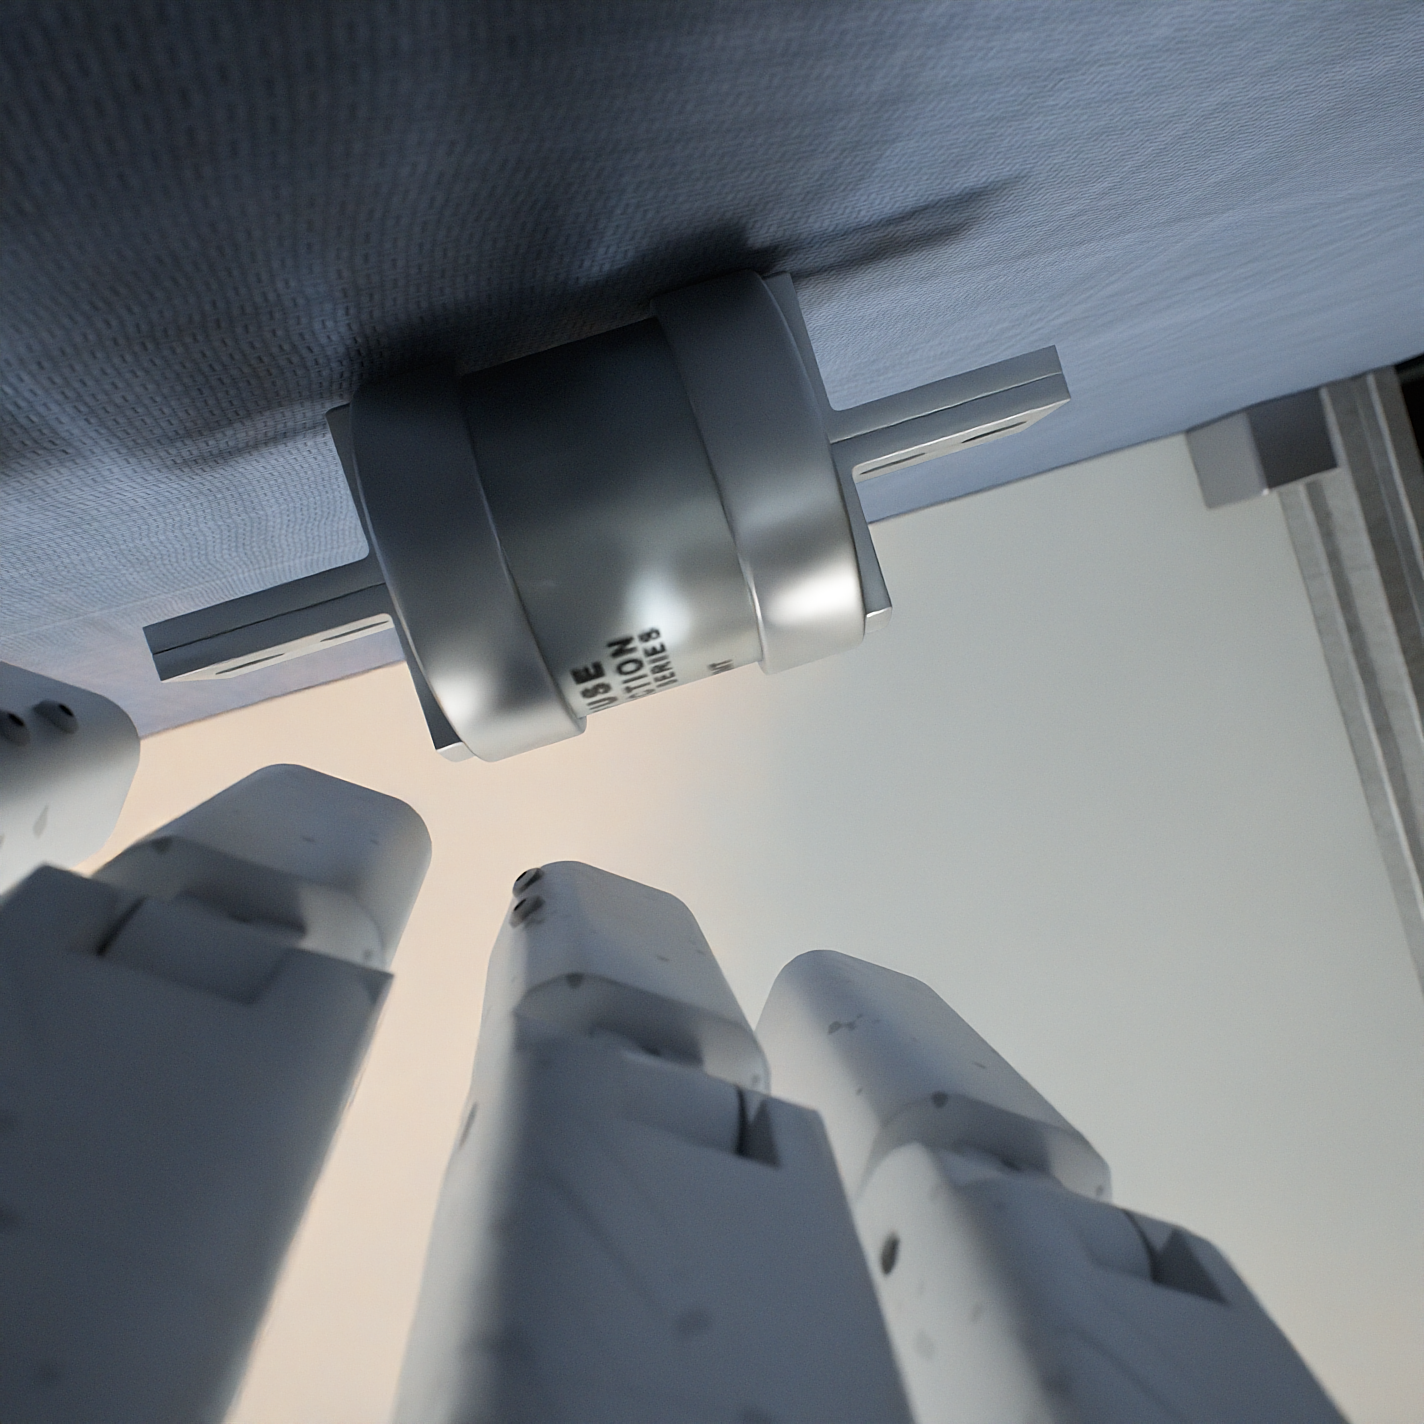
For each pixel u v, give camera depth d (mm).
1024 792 482
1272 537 523
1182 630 508
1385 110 99
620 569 77
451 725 81
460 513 75
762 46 54
